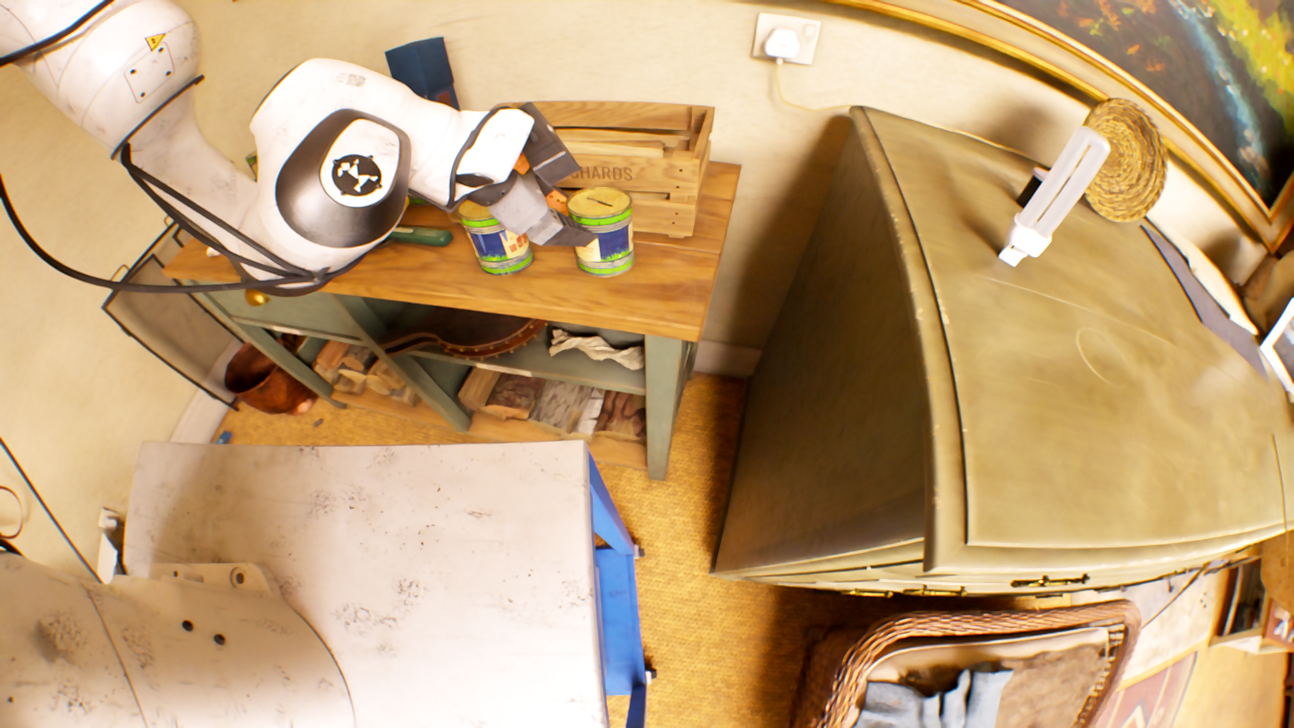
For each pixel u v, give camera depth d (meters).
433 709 0.151
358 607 0.179
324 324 0.691
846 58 0.459
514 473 0.230
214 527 0.192
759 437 0.841
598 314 0.464
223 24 0.306
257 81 0.521
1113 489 0.174
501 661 0.171
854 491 0.312
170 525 0.185
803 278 0.741
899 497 0.239
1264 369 0.242
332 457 0.229
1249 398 0.213
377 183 0.208
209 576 0.164
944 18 0.320
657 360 0.562
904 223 0.308
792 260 0.879
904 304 0.296
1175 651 0.580
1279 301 0.221
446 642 0.174
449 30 0.482
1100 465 0.184
